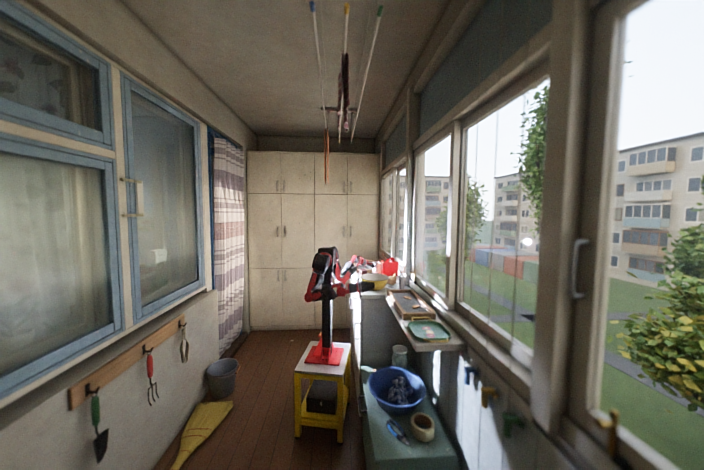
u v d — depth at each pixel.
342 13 1.249
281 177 2.893
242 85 1.968
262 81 1.906
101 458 1.044
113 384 1.152
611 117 0.500
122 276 1.258
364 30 1.365
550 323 0.582
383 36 1.410
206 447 1.532
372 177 2.965
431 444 1.056
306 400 1.623
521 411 0.696
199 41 1.463
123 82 1.259
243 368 2.307
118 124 1.230
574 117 0.539
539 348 0.614
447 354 1.154
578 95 0.537
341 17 1.275
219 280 2.236
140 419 1.312
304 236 2.957
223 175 2.196
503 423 0.770
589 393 0.539
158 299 1.521
